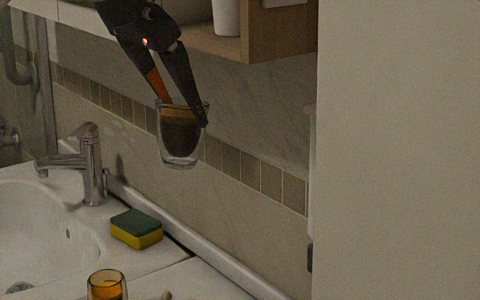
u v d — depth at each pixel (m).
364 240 0.373
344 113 0.367
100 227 1.340
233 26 0.874
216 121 1.120
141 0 0.586
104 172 1.448
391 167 0.346
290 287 1.037
